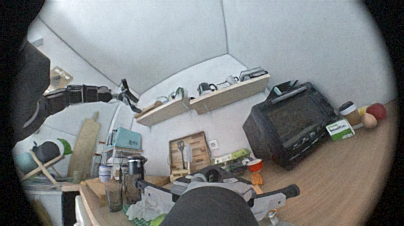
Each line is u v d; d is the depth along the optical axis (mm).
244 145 573
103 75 820
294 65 326
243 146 572
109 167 295
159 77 1388
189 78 1199
